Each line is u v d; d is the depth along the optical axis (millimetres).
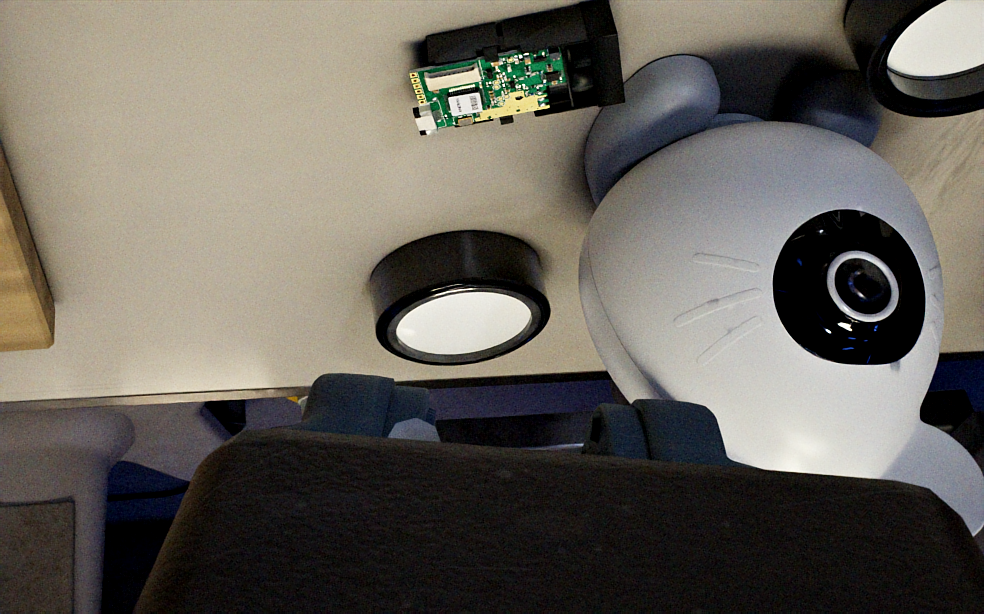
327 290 387
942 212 398
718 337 289
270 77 305
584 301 326
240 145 325
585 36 293
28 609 1534
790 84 335
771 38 318
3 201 307
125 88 302
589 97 314
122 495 2314
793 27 316
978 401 2488
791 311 285
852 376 285
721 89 332
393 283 369
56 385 413
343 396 116
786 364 285
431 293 362
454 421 536
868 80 307
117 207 339
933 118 356
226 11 285
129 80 300
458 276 361
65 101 303
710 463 110
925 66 321
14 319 348
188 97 307
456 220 366
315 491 50
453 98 304
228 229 354
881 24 296
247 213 349
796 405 286
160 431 1766
